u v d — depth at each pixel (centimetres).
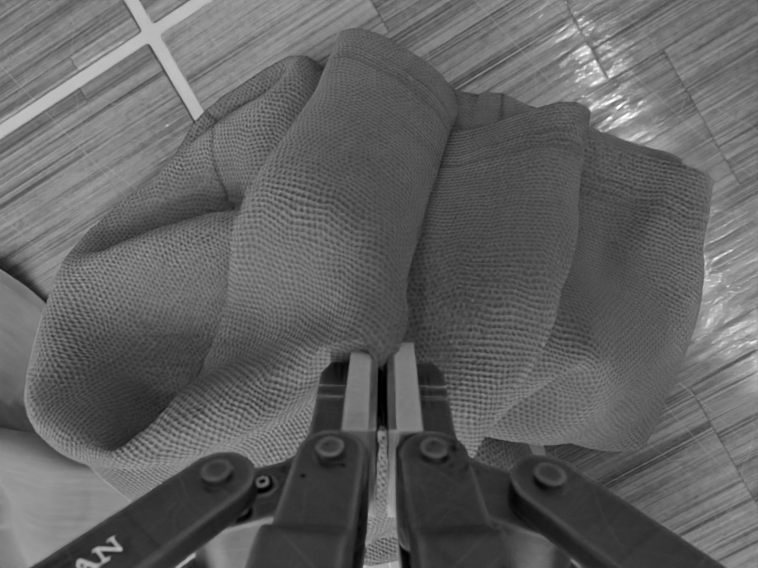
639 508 19.6
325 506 7.7
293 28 19.3
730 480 19.3
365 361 11.8
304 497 7.9
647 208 17.9
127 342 16.8
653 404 16.8
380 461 13.6
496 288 13.8
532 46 18.8
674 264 17.3
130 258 16.3
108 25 19.7
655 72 18.6
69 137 20.1
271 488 8.7
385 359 11.9
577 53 18.8
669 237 17.5
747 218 18.7
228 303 15.1
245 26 19.4
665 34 18.5
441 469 8.5
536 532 7.9
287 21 19.3
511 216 15.3
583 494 7.9
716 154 18.7
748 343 19.0
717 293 18.9
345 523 7.5
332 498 7.9
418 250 15.2
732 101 18.5
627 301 16.2
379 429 12.8
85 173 20.1
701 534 19.5
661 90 18.7
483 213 15.6
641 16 18.6
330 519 7.5
